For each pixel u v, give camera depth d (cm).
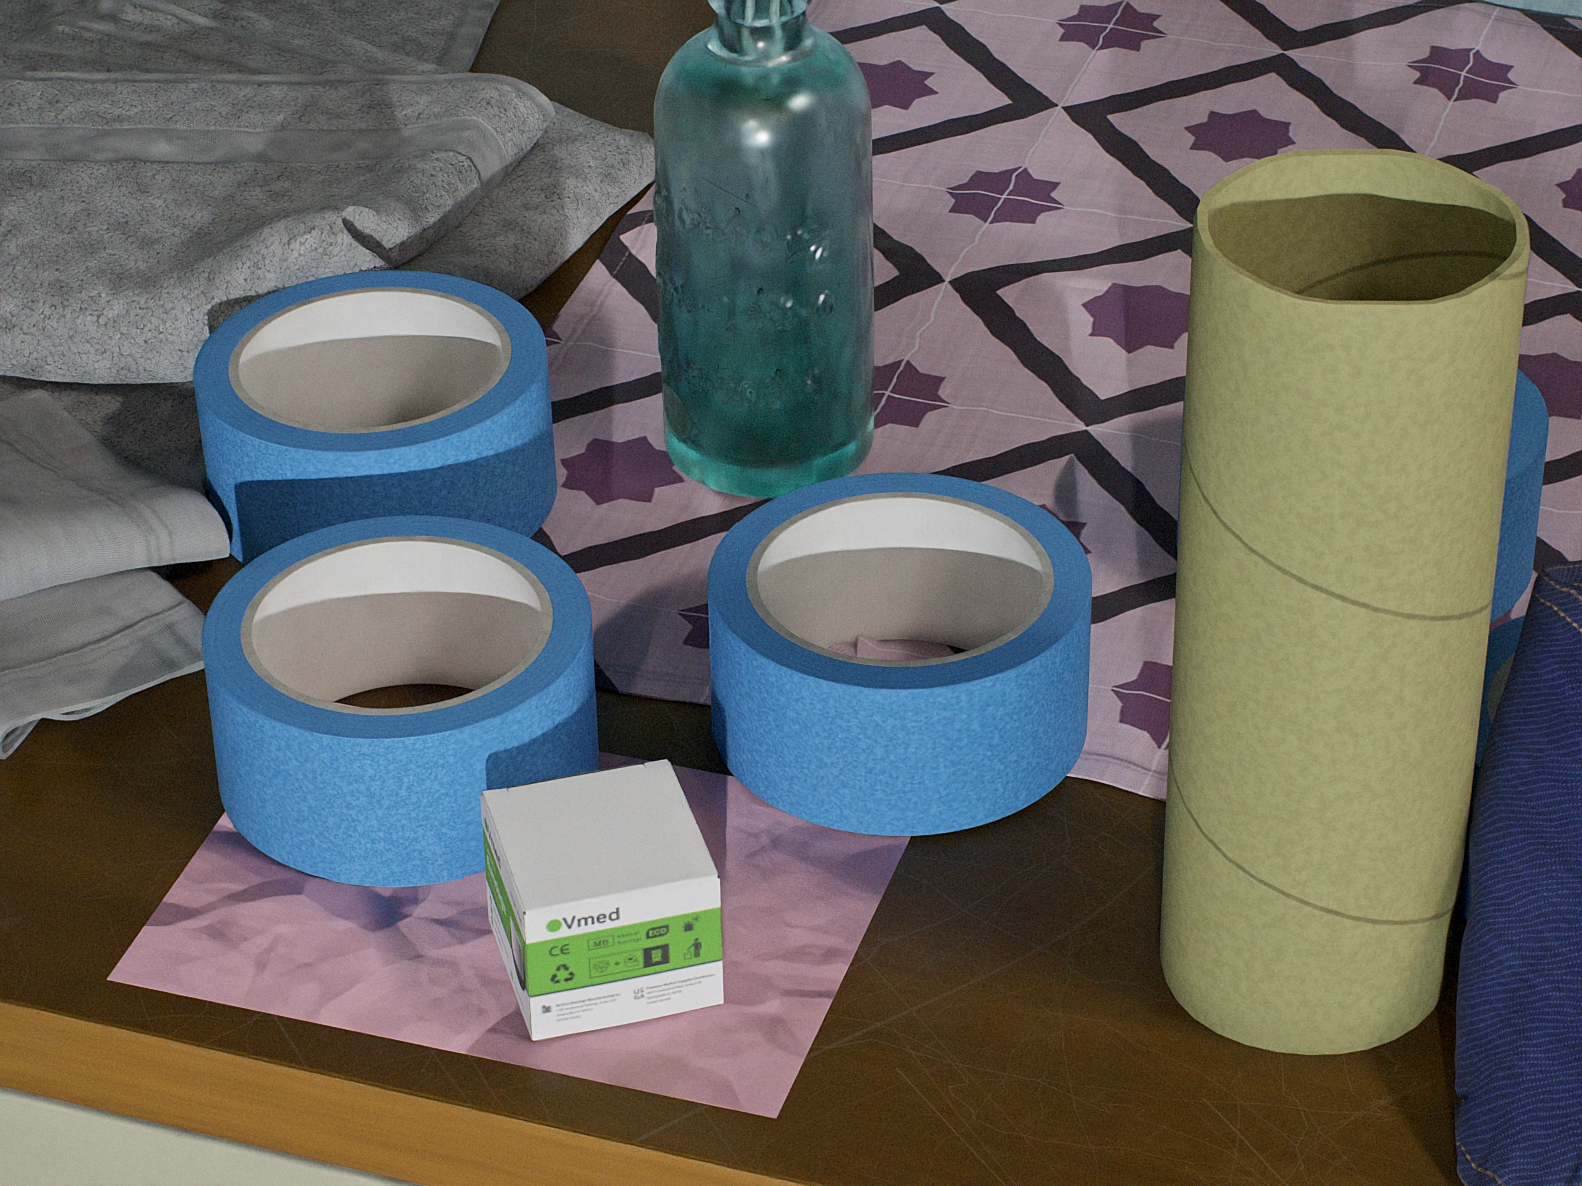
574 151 133.4
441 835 104.0
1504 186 134.4
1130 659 112.3
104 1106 102.4
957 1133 96.9
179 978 101.9
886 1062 99.0
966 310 127.9
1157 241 131.7
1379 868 95.8
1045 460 121.0
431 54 142.6
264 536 115.7
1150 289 128.3
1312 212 93.3
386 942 103.0
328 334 120.7
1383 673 92.5
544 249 129.0
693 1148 96.6
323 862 104.7
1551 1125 93.5
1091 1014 100.4
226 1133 101.4
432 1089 98.4
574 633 105.7
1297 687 92.8
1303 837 95.2
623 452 121.7
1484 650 95.2
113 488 117.0
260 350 118.9
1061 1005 100.7
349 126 131.4
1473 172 135.2
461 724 102.5
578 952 98.4
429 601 110.5
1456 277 93.0
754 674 105.2
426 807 103.4
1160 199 134.0
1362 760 93.8
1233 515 91.3
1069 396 123.9
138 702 111.7
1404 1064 98.7
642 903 98.1
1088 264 130.2
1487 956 95.9
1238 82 140.7
